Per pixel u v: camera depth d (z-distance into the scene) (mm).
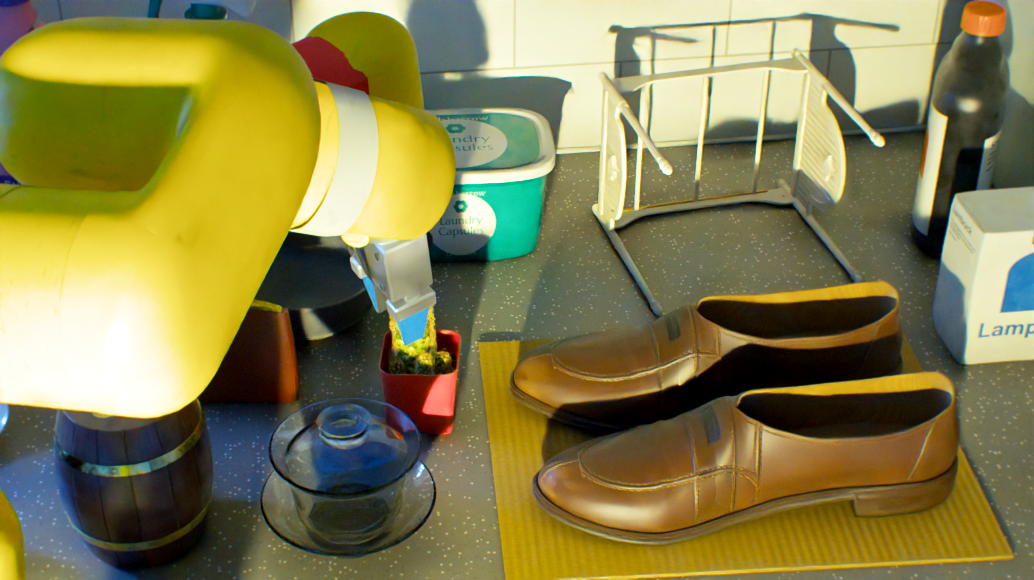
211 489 1096
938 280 1295
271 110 667
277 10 1446
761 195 1478
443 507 1135
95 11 1426
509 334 1308
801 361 1188
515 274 1381
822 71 1546
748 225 1445
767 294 1228
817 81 1380
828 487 1109
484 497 1143
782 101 1558
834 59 1541
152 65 674
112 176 687
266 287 1340
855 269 1385
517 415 1216
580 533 1108
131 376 591
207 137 632
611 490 1093
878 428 1153
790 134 1577
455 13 1468
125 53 681
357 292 1333
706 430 1103
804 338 1180
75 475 1040
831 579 1074
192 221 609
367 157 855
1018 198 1247
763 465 1094
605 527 1093
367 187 859
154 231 595
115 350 586
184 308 599
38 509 1135
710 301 1217
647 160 1544
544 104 1529
